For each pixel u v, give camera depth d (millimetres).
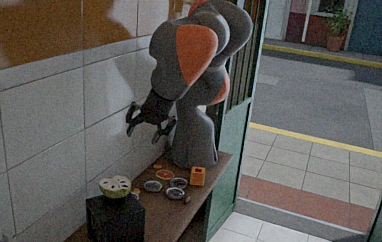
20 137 887
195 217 2620
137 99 1414
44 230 1054
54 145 1017
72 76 1020
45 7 865
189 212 1352
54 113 985
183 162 1678
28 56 852
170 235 1223
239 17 1195
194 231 2474
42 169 989
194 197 1447
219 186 2297
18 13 795
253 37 2117
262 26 2180
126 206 1113
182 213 1343
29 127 908
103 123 1227
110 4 1108
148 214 1319
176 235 1232
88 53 1064
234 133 2279
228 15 1190
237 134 2338
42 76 910
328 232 2575
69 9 945
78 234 1185
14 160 885
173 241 1215
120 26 1188
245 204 2825
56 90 971
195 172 1514
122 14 1182
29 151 927
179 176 1588
